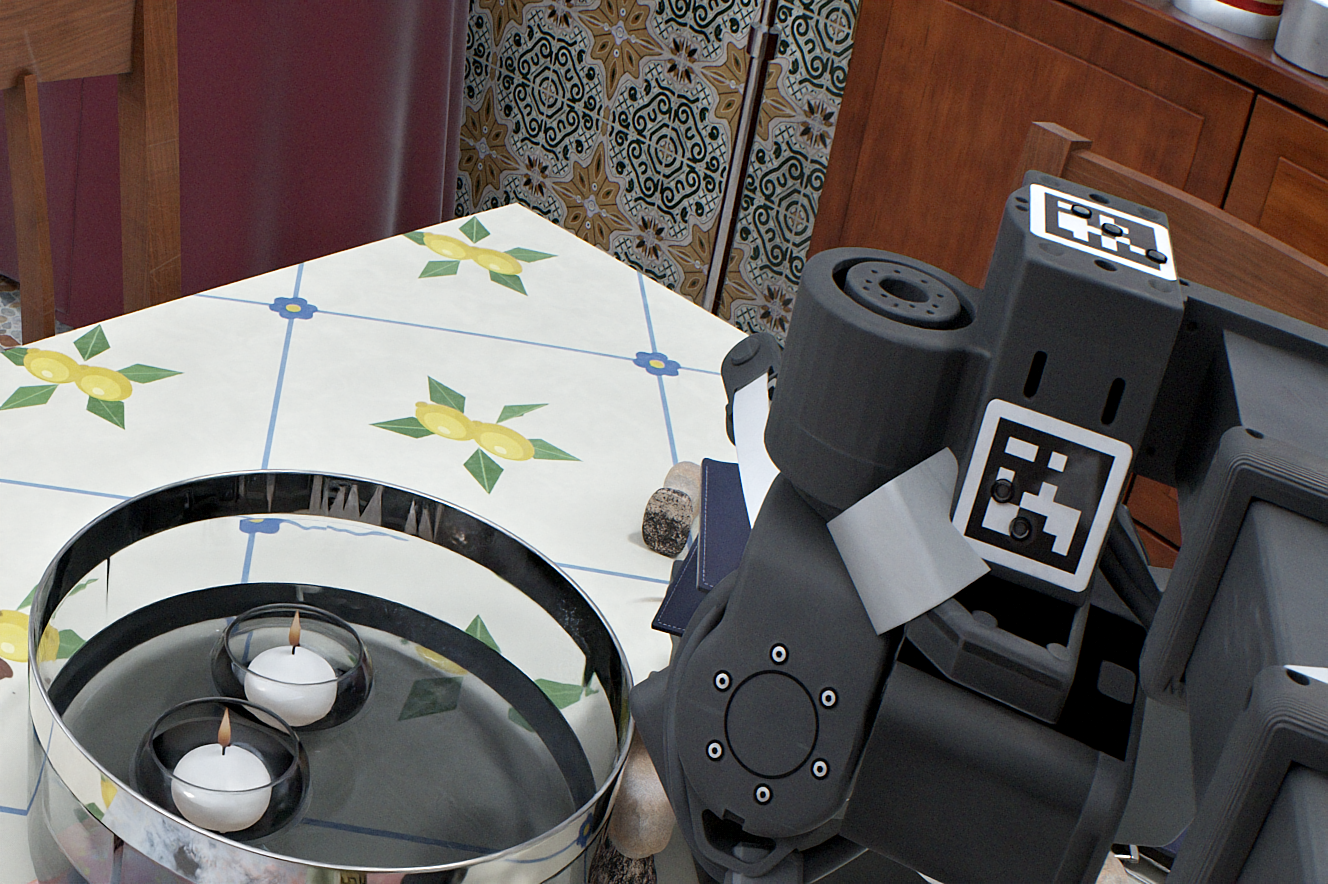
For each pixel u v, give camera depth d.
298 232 2.678
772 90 2.585
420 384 1.079
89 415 1.031
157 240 1.258
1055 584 0.321
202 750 0.716
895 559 0.329
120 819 0.630
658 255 2.887
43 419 1.025
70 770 0.648
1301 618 0.233
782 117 2.586
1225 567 0.268
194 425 1.027
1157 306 0.286
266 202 2.624
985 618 0.318
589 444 1.034
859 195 2.064
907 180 1.998
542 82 2.986
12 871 0.738
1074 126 1.787
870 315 0.325
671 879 0.750
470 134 3.176
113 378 1.066
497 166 3.144
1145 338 0.290
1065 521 0.314
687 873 0.753
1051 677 0.310
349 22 2.504
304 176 2.629
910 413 0.326
